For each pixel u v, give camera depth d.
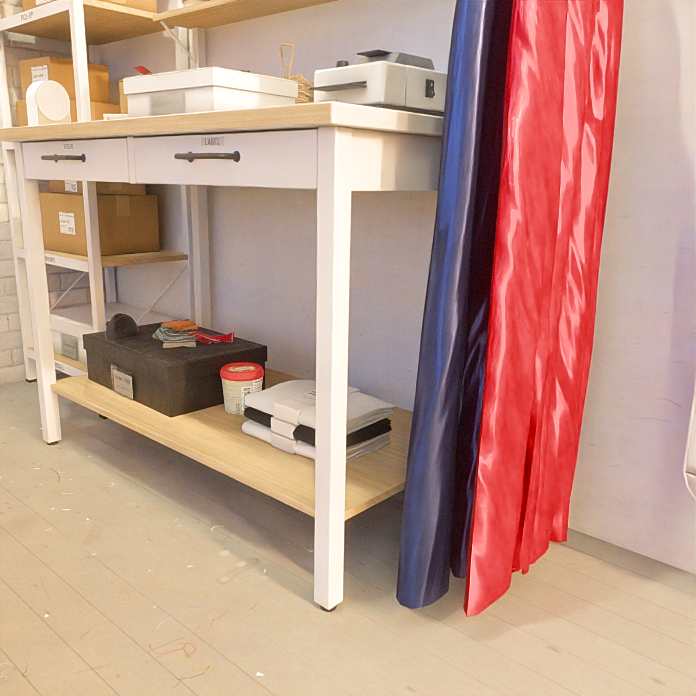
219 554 1.435
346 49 1.775
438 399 1.101
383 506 1.660
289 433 1.475
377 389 1.909
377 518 1.601
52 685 1.059
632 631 1.215
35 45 2.420
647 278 1.360
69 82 2.247
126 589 1.307
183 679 1.077
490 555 1.154
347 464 1.443
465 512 1.252
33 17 2.063
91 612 1.237
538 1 0.966
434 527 1.154
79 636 1.172
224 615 1.236
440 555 1.179
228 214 2.222
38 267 1.860
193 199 2.222
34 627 1.193
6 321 2.519
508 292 1.044
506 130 1.000
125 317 1.945
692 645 1.181
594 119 1.178
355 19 1.738
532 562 1.343
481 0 0.983
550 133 1.046
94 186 2.040
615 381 1.441
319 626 1.211
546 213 1.087
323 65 1.837
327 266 1.088
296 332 2.097
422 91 1.269
